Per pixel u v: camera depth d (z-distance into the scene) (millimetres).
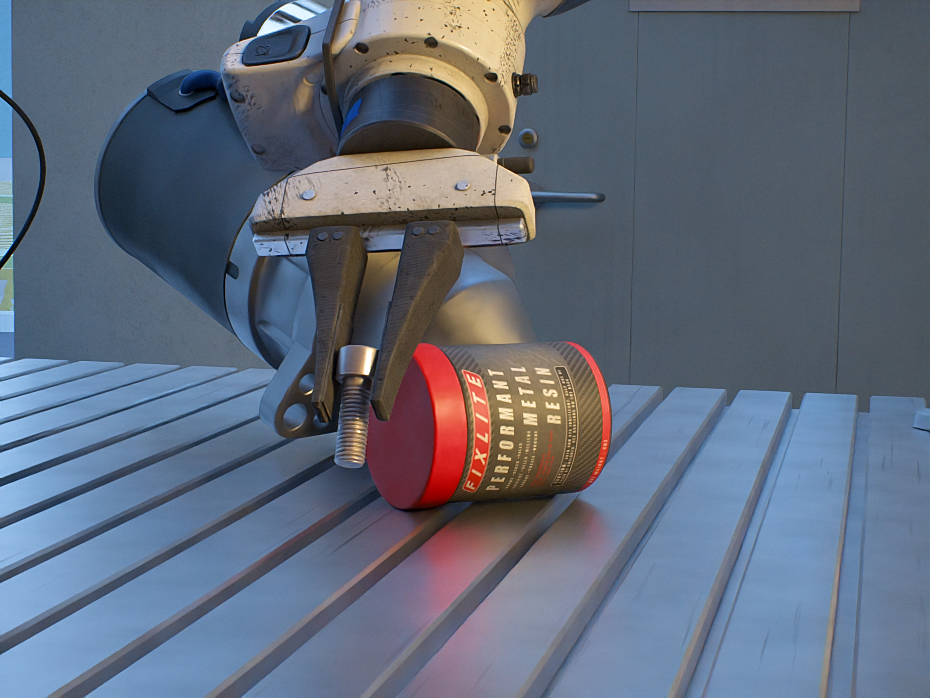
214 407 1155
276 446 1030
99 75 3205
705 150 2994
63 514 817
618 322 3055
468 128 789
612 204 3037
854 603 726
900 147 2927
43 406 1149
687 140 2999
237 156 1054
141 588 684
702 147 2995
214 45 3154
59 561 725
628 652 607
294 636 631
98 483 904
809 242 2974
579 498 874
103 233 3234
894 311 2956
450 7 796
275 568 720
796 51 2947
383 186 767
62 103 3225
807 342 2991
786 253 2984
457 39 786
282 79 810
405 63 789
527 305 3085
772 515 839
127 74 3194
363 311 965
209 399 1191
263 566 736
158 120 1103
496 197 748
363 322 964
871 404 1219
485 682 571
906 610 668
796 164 2965
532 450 832
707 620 668
